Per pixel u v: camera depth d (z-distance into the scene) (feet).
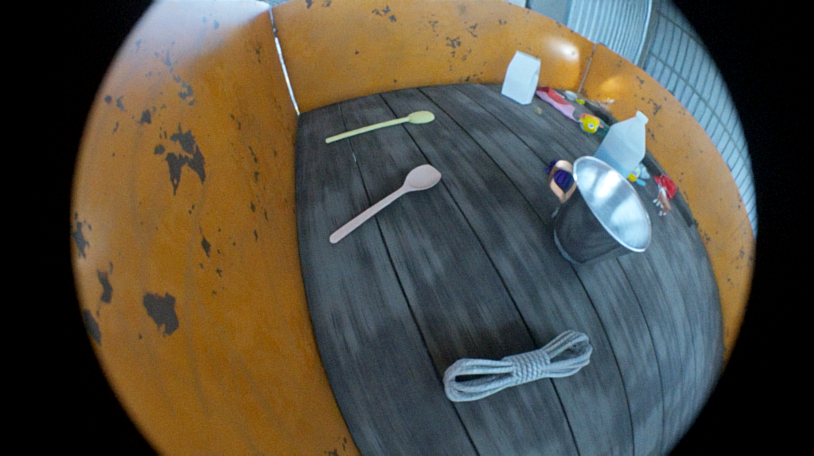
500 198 1.602
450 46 2.360
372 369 0.961
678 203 1.681
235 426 0.215
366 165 1.788
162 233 0.259
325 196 1.599
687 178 1.571
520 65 2.311
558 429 0.654
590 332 0.995
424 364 0.983
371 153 1.879
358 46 2.001
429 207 1.543
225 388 0.277
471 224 1.468
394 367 0.972
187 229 0.367
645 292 1.074
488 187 1.663
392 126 2.136
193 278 0.348
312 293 1.184
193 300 0.320
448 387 0.803
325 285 1.217
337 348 1.015
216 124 0.560
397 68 2.463
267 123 1.216
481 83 3.050
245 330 0.501
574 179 0.998
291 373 0.636
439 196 1.600
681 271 1.094
